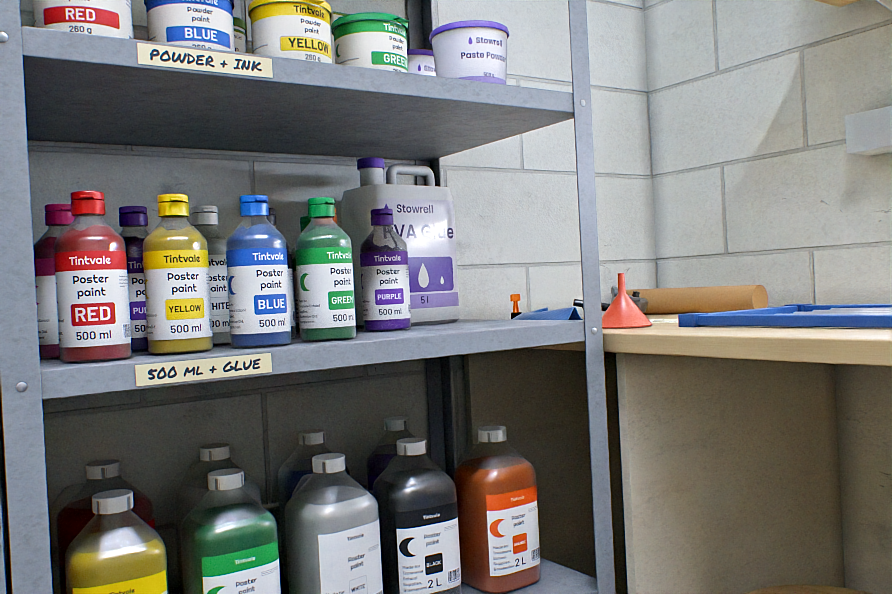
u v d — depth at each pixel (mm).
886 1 1391
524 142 1732
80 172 1244
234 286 968
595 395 1211
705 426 1359
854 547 1558
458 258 1631
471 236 1650
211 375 894
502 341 1120
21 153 793
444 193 1402
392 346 1023
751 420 1428
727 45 1755
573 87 1199
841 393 1565
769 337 1000
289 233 1432
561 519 1731
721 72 1771
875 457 1516
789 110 1641
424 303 1364
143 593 919
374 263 1205
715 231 1803
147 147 1300
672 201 1900
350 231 1365
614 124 1882
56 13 862
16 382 787
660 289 1744
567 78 1804
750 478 1423
